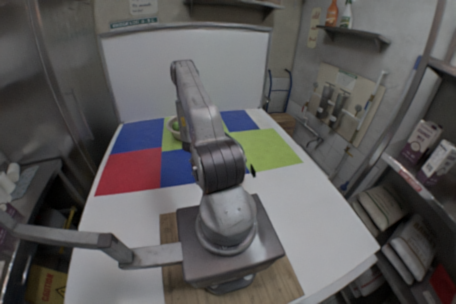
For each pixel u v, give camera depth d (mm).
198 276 244
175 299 348
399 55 655
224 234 228
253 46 1019
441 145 349
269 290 375
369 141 1032
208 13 1199
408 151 533
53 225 767
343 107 1133
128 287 361
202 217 250
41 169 703
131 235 496
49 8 398
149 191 654
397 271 513
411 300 373
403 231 561
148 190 658
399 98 710
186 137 510
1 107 468
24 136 626
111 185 658
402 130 761
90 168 950
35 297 403
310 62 1469
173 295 356
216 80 1117
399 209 651
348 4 780
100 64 1063
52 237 178
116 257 219
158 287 377
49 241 179
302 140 1848
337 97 1133
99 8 884
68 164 857
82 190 1020
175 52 924
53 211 840
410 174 467
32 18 342
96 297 314
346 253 451
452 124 440
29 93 524
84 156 872
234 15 1261
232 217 238
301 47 1526
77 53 724
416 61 551
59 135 728
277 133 1048
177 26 826
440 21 214
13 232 159
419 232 515
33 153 709
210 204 246
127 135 978
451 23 284
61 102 635
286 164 817
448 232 444
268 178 741
